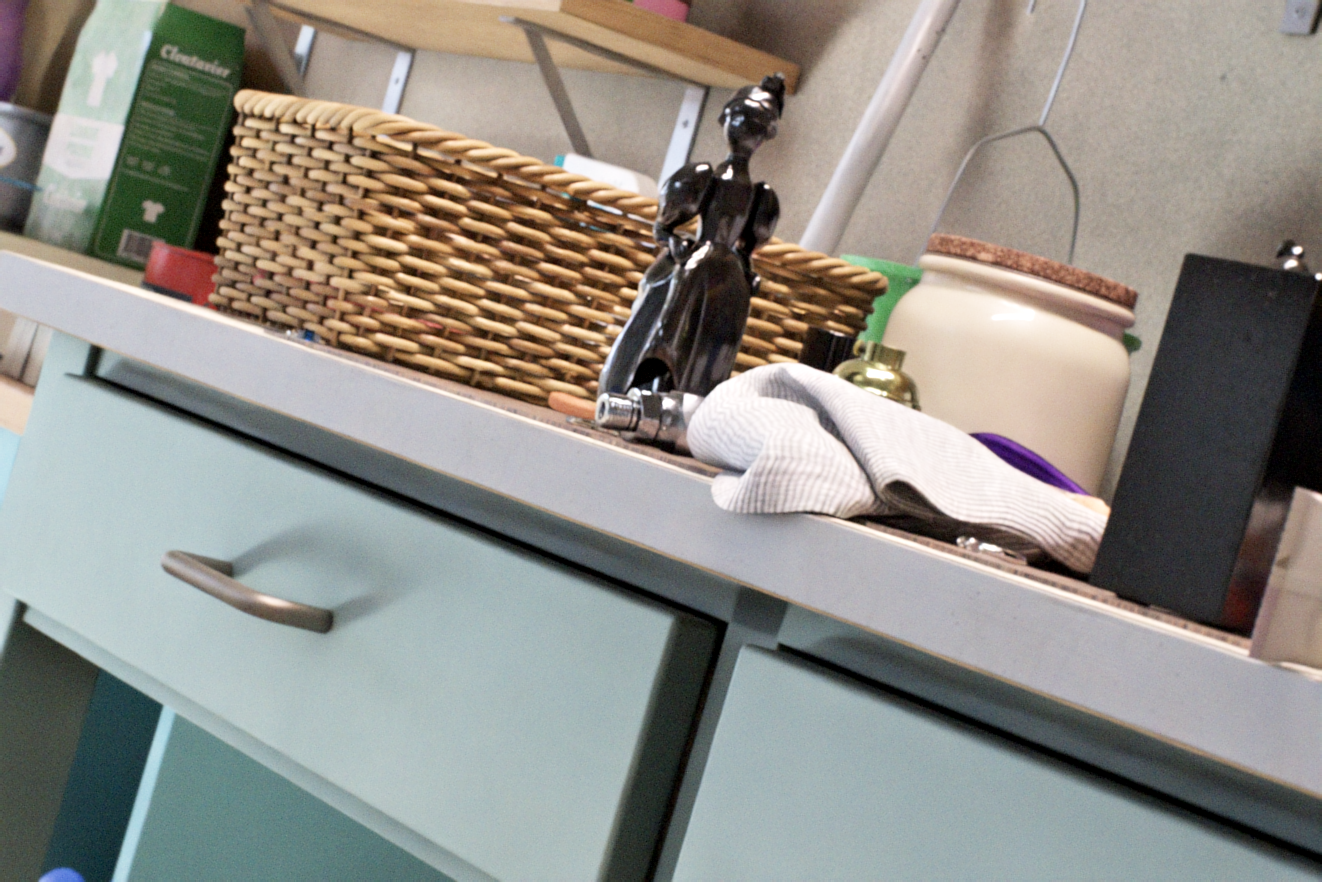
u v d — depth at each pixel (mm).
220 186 2923
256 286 1509
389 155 1411
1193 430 884
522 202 1436
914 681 962
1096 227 1884
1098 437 1469
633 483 1041
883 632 914
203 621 1330
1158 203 1843
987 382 1448
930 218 2020
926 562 905
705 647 1051
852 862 938
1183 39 1859
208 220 2927
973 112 2009
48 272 1500
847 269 1514
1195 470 879
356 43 2761
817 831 955
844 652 994
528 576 1125
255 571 1301
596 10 2090
